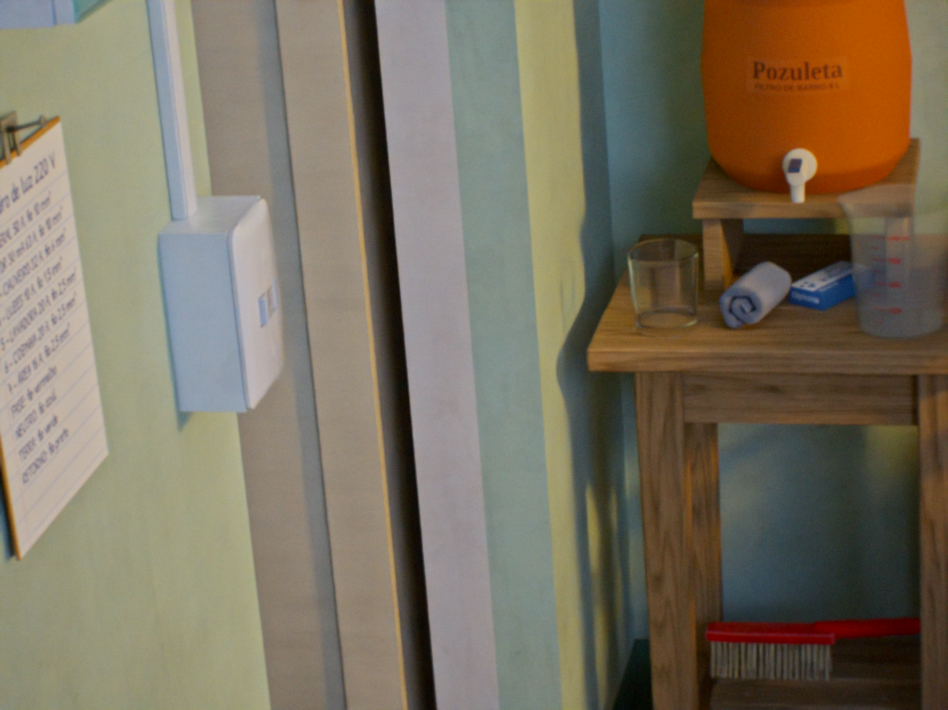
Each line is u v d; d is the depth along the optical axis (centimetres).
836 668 311.9
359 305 276.1
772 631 309.9
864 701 303.4
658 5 308.0
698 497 315.7
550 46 279.3
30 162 134.3
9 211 131.5
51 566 138.7
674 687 296.5
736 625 312.4
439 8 262.4
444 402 278.0
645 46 310.2
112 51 147.6
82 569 143.2
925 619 285.5
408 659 294.8
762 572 331.0
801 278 294.9
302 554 289.6
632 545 334.2
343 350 278.4
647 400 284.3
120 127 149.0
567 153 289.4
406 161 269.2
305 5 265.5
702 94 310.5
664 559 290.9
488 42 262.4
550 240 279.5
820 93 277.5
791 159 277.4
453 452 279.8
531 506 279.8
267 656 295.6
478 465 279.6
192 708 161.8
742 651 311.4
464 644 288.0
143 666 153.0
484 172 267.5
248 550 173.3
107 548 147.1
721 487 328.2
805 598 330.8
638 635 338.7
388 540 285.5
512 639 286.3
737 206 284.0
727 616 334.5
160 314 155.9
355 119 271.4
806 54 276.7
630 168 316.1
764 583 331.5
